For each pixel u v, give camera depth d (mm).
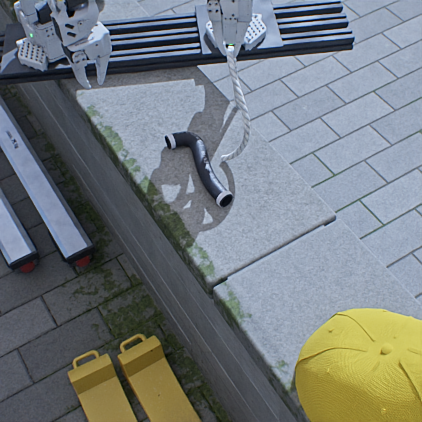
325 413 772
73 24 923
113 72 1214
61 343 1500
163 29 1270
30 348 1495
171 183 1054
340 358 765
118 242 1640
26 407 1410
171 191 1044
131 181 1081
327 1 1278
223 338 1122
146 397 1383
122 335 1509
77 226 1578
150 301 1557
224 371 1228
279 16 1268
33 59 1173
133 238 1442
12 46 1223
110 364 1354
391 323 780
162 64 1213
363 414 741
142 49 1212
